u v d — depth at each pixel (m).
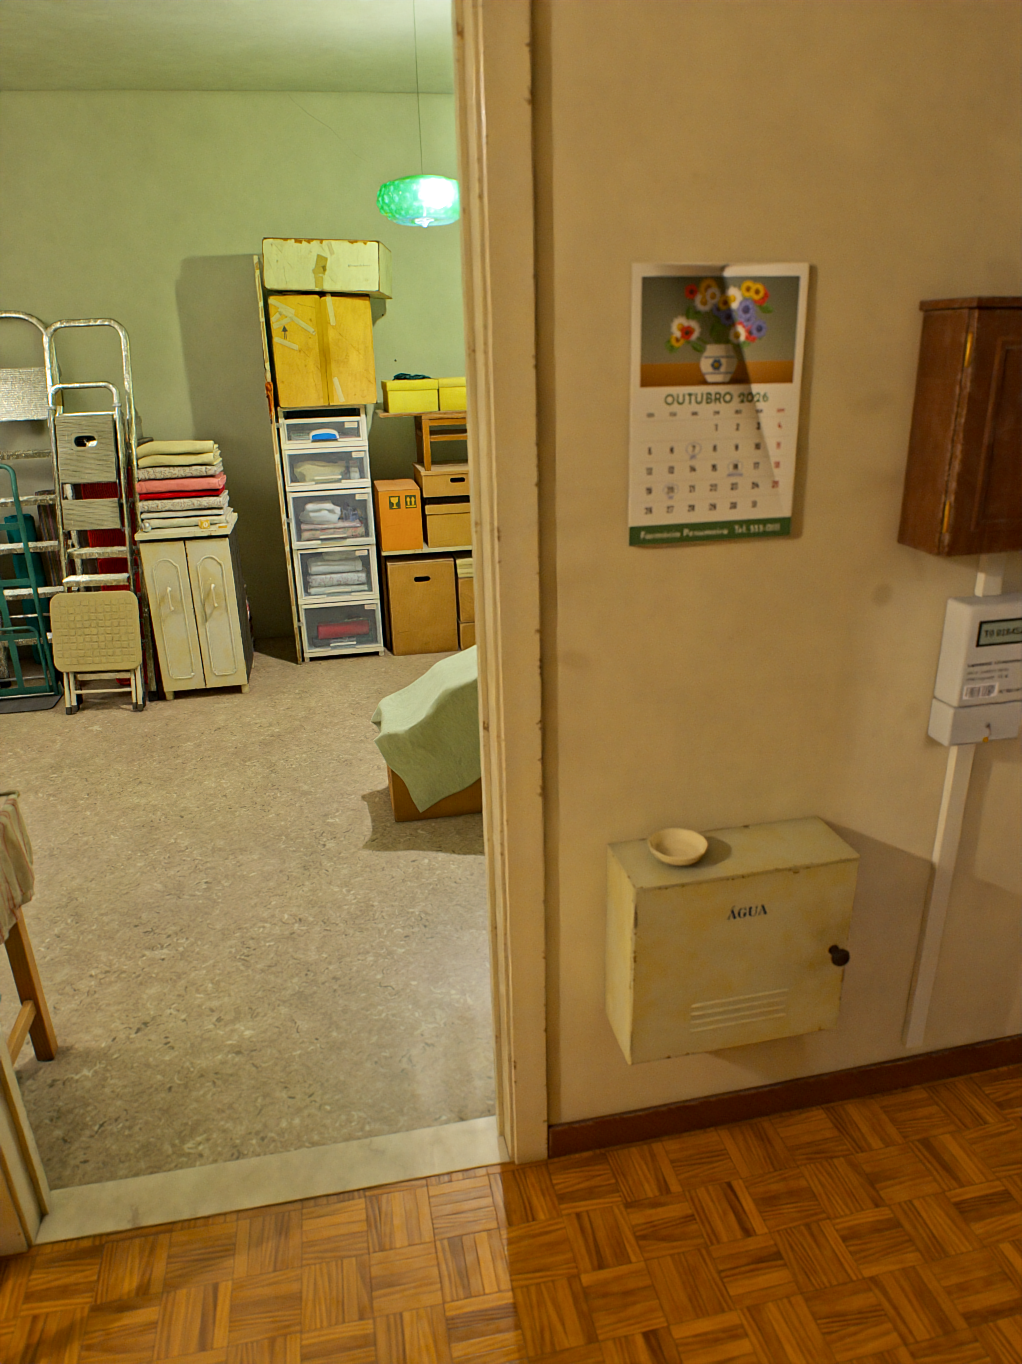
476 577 1.427
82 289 4.403
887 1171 1.727
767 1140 1.808
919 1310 1.468
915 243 1.319
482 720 1.511
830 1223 1.627
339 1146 1.819
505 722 1.437
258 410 4.758
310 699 4.227
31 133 4.140
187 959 2.412
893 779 1.646
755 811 1.607
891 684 1.574
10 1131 1.577
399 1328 1.470
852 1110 1.872
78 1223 1.659
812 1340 1.430
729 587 1.448
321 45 3.665
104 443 4.037
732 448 1.362
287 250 4.002
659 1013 1.531
